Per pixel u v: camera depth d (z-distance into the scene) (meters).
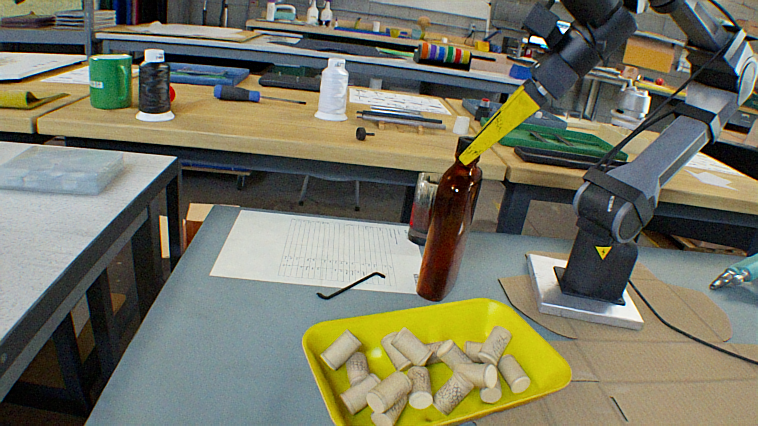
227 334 0.506
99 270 0.577
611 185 0.610
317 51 2.388
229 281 0.599
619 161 0.952
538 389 0.475
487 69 2.658
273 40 2.692
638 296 0.701
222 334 0.504
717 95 0.615
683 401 0.488
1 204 0.525
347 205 2.847
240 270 0.626
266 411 0.418
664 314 0.660
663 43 4.862
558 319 0.617
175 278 0.585
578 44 0.483
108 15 2.583
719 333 0.627
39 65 1.064
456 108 1.283
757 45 4.900
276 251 0.686
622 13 0.457
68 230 0.498
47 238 0.475
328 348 0.460
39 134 0.809
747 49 0.564
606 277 0.641
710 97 0.624
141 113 0.794
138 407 0.393
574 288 0.656
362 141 0.842
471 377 0.441
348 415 0.423
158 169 0.700
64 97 0.884
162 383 0.425
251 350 0.489
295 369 0.474
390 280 0.657
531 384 0.483
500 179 0.840
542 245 0.833
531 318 0.613
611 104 5.133
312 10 4.406
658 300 0.697
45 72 1.105
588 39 0.477
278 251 0.686
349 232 0.775
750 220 0.968
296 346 0.506
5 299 0.372
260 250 0.681
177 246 1.483
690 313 0.671
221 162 0.840
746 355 0.582
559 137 1.081
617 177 0.633
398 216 2.802
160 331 0.491
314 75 4.820
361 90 1.332
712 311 0.684
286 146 0.790
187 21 4.358
